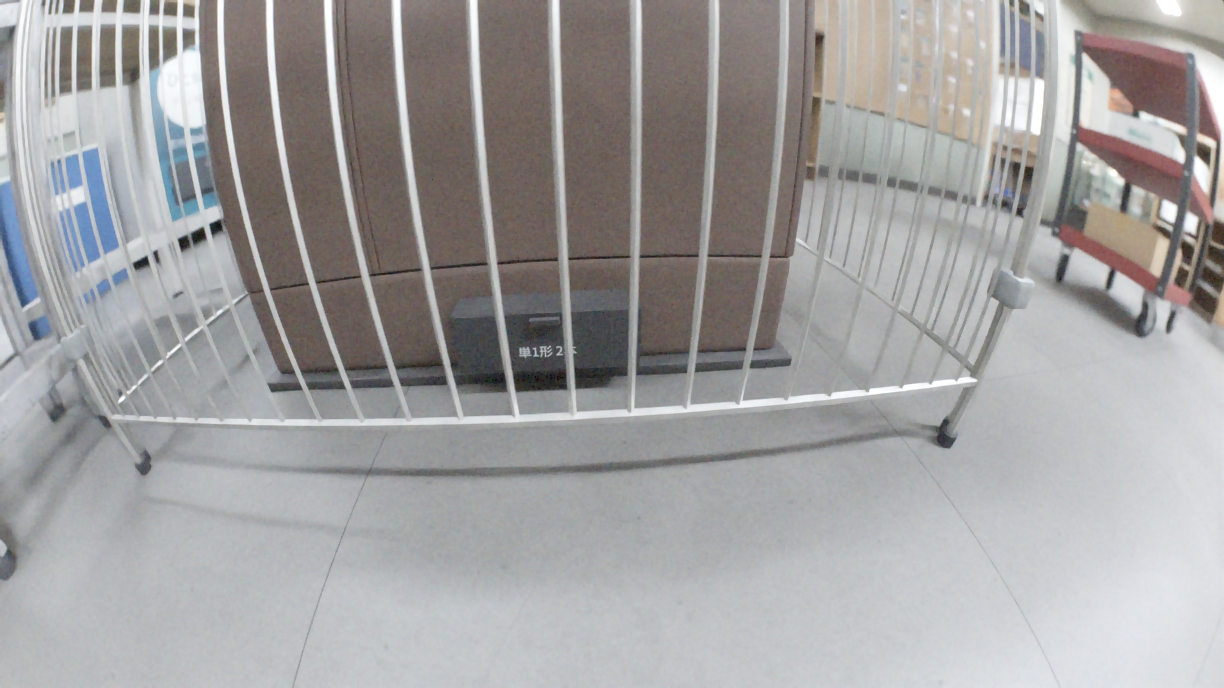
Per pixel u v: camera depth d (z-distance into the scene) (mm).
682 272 357
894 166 2189
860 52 1767
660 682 165
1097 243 572
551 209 320
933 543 211
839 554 219
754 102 279
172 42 401
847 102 1953
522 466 297
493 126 280
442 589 209
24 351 209
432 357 385
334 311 349
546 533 247
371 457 300
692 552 232
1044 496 216
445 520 253
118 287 1000
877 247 833
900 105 1936
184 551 192
